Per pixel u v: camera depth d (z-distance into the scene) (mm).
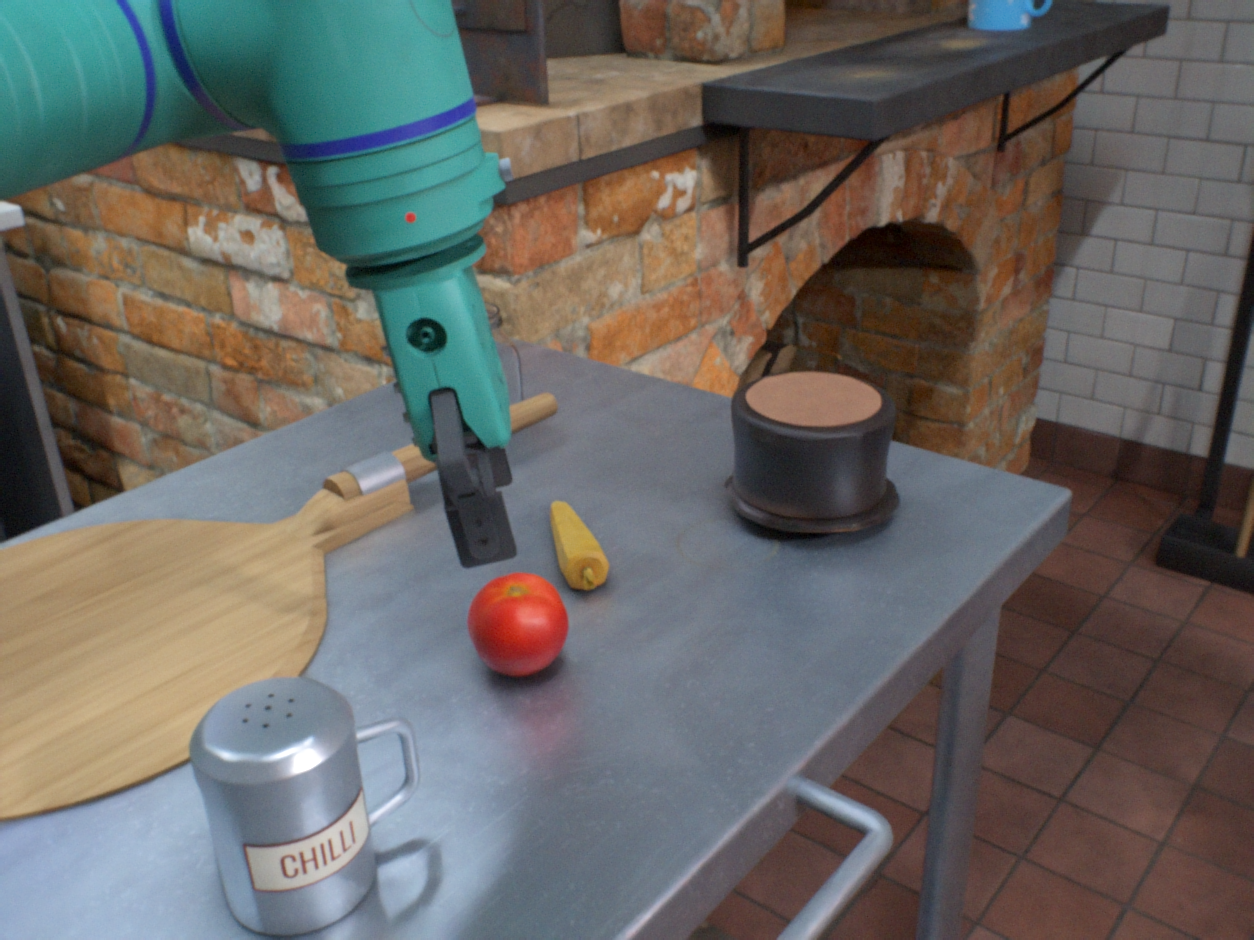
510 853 616
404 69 560
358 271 635
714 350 1734
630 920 575
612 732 699
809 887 1778
